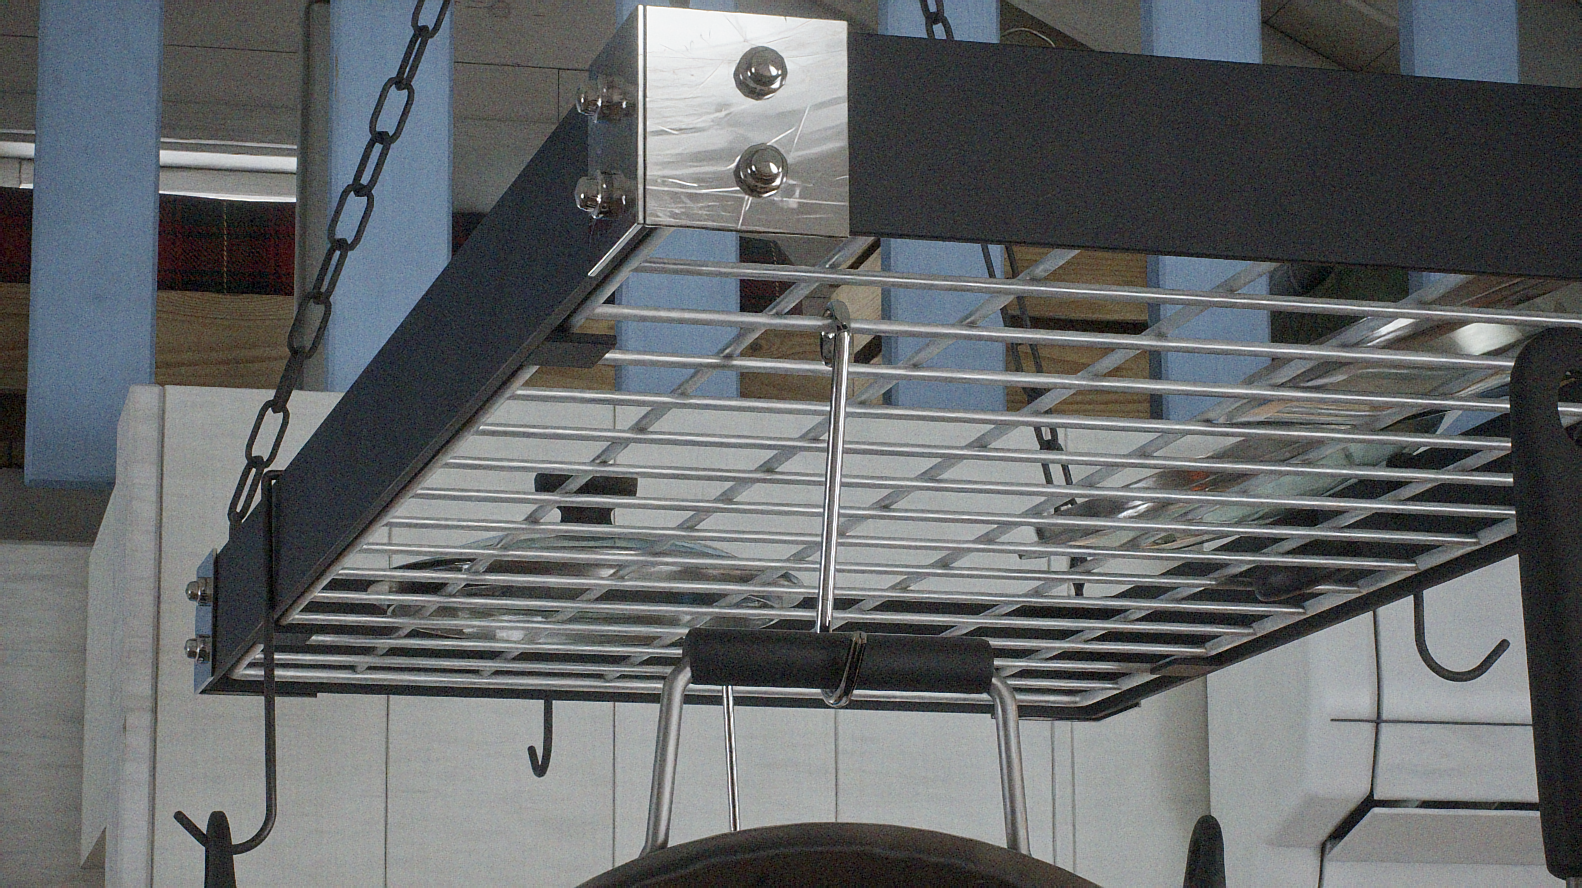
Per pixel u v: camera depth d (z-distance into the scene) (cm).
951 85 98.2
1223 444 266.8
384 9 298.4
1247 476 138.5
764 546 258.2
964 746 258.6
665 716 104.6
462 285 117.2
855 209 96.9
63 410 287.2
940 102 98.0
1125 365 427.2
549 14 726.9
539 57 724.8
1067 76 99.1
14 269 400.2
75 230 289.9
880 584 259.5
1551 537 97.7
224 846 147.3
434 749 250.9
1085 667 169.2
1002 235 97.8
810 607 178.4
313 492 142.8
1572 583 97.3
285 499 149.3
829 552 107.7
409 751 250.5
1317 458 127.8
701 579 153.4
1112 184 98.8
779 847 104.5
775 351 412.5
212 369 398.9
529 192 108.5
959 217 97.6
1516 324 108.0
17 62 703.1
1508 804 256.0
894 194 97.2
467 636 164.9
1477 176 101.5
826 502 107.7
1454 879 254.3
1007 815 106.8
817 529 259.2
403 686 172.8
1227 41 313.3
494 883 250.1
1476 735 245.4
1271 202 99.9
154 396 251.1
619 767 253.2
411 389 124.6
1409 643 245.1
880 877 106.0
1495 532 139.5
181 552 249.8
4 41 703.3
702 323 107.3
